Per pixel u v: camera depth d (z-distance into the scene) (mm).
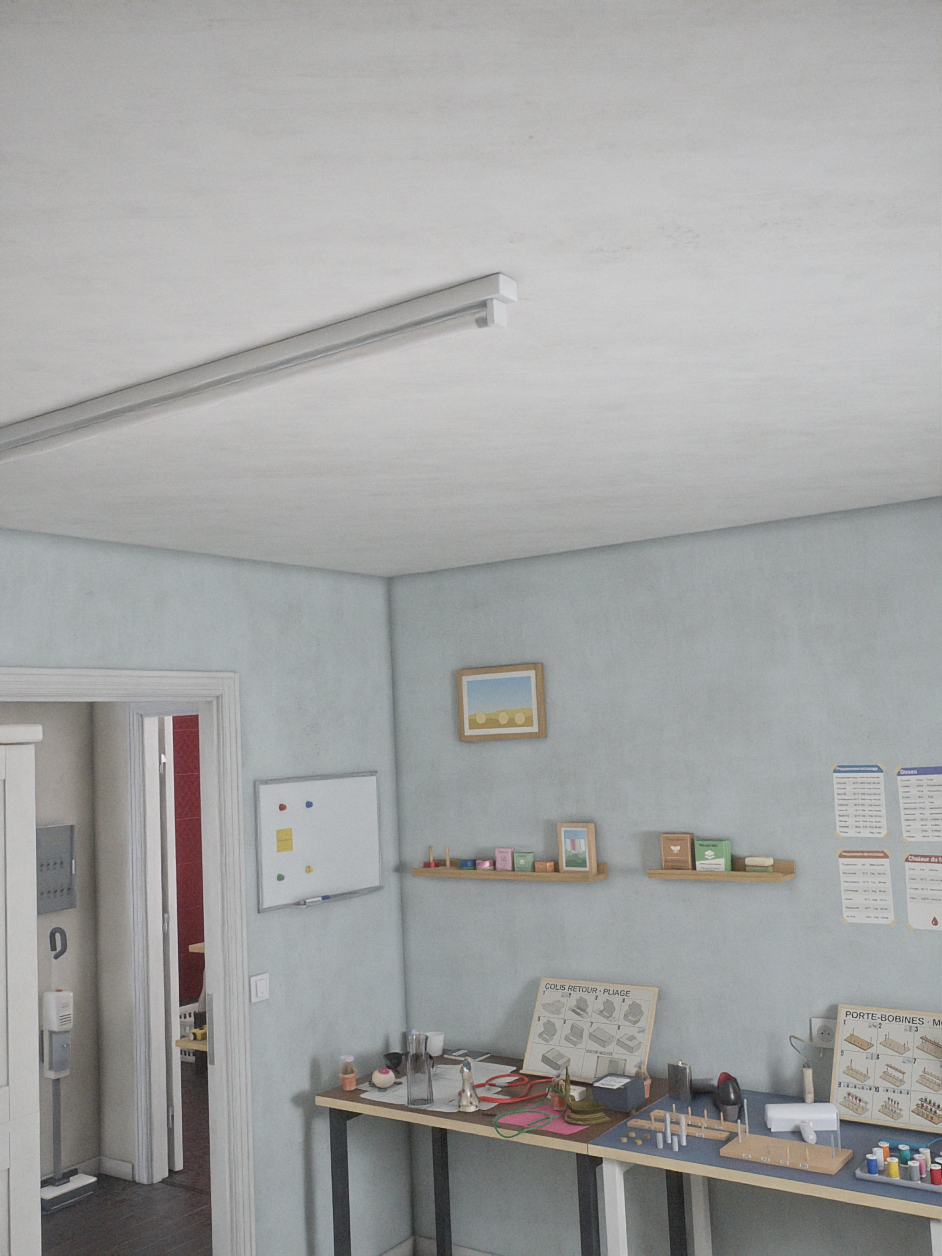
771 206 1461
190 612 3789
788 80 1176
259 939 3905
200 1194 5087
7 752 2667
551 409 2330
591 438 2576
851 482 3186
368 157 1291
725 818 3784
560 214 1455
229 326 1788
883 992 3481
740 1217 3696
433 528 3587
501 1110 3589
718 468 2936
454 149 1282
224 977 3789
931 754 3435
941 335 1988
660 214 1469
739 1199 3700
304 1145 3988
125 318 1736
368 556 4070
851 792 3560
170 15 1026
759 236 1549
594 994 3960
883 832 3502
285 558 4029
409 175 1337
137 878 5361
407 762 4524
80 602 3453
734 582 3804
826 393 2308
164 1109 5335
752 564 3772
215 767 3838
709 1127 3350
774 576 3729
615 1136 3312
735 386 2231
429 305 1692
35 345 1832
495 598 4328
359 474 2818
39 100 1149
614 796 4014
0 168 1278
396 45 1085
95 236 1456
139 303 1680
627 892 3969
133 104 1164
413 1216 4407
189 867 9112
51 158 1261
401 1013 4455
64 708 5486
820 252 1611
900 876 3468
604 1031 3872
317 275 1610
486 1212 4228
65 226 1425
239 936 3825
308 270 1591
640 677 3979
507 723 4252
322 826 4183
